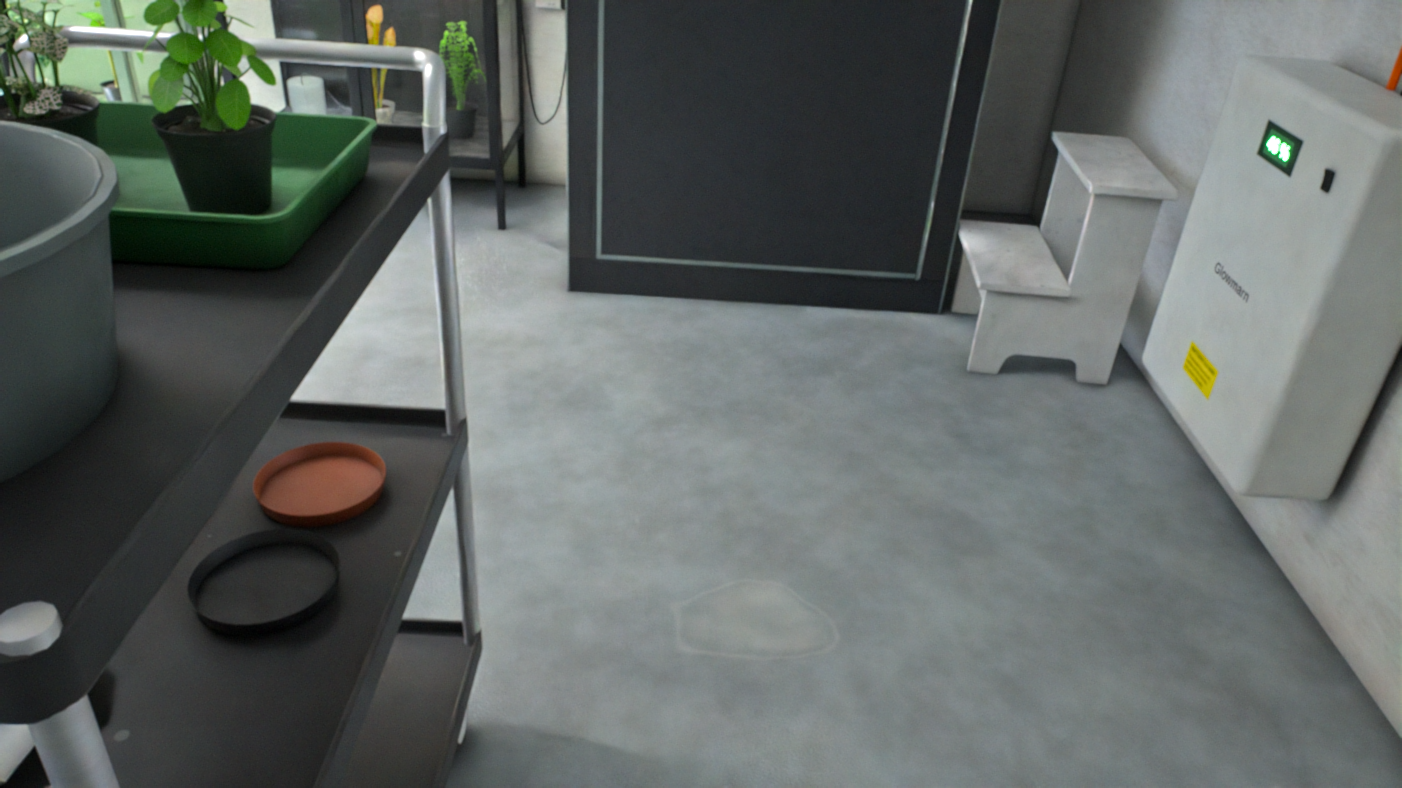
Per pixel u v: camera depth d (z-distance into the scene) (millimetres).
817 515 1973
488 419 2190
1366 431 1705
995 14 2369
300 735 852
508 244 2992
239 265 796
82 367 589
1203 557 1935
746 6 2361
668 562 1829
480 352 2436
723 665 1624
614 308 2679
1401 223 1494
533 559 1813
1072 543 1947
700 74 2441
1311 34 1925
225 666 911
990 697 1601
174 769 816
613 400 2287
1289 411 1662
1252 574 1901
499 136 2911
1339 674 1692
